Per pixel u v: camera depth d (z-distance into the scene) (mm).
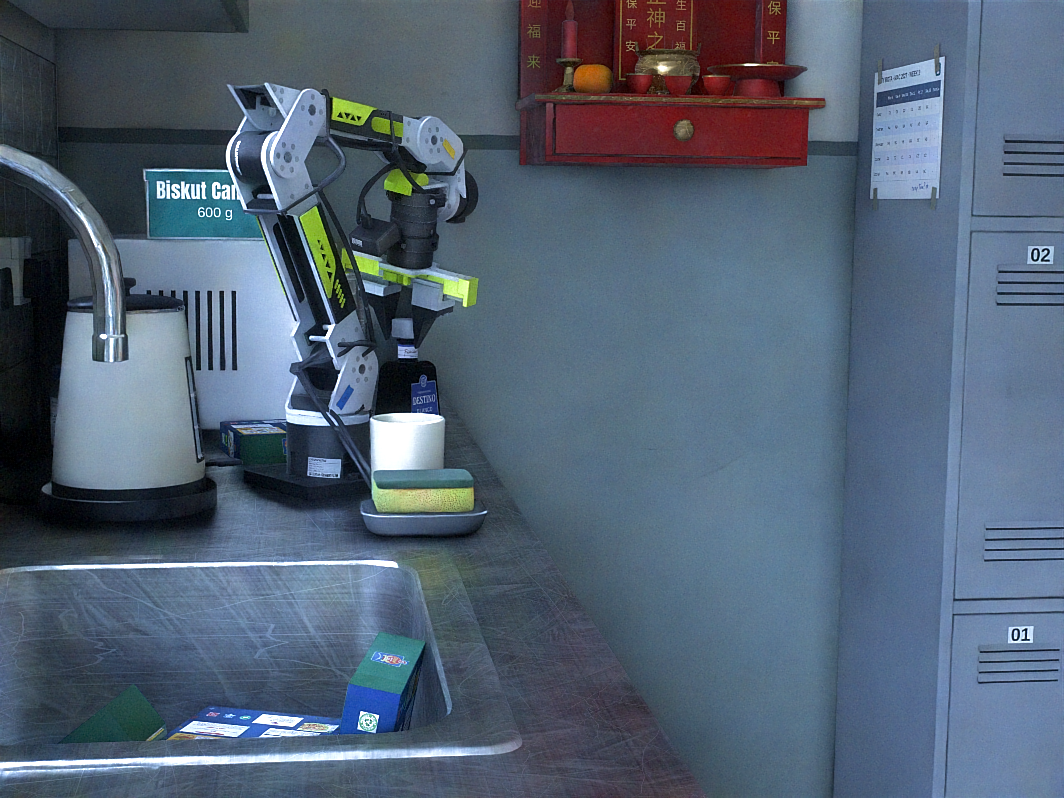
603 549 2750
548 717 982
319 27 2576
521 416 2701
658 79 2469
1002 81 2262
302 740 927
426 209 1853
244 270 2099
